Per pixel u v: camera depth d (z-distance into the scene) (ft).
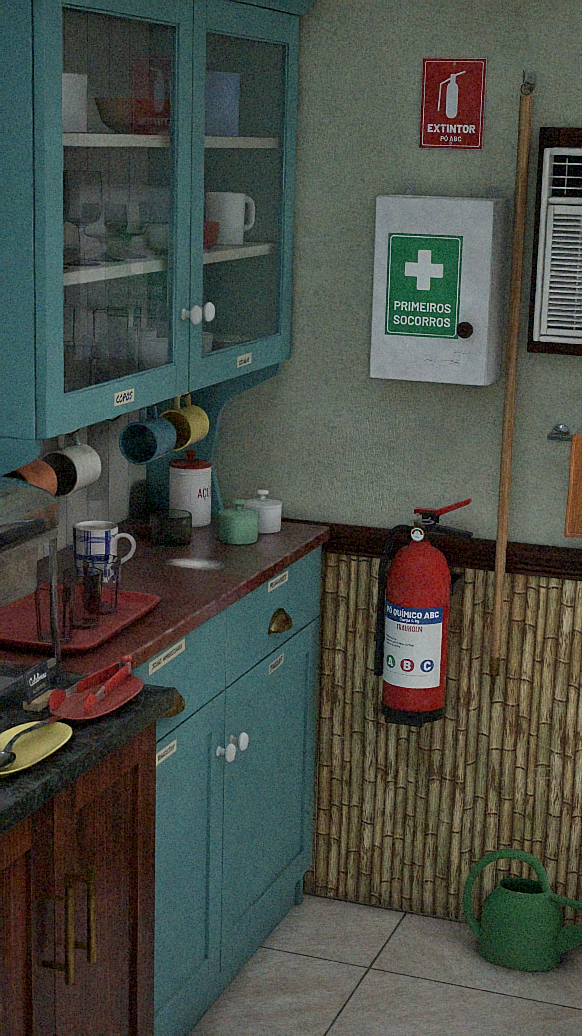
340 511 11.723
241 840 10.774
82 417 8.561
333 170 11.241
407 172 11.072
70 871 7.299
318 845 12.303
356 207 11.239
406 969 11.331
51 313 8.132
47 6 7.792
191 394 11.693
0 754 6.968
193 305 9.769
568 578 11.215
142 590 9.890
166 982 9.790
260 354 10.893
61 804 7.148
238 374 10.559
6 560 7.520
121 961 7.995
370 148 11.124
